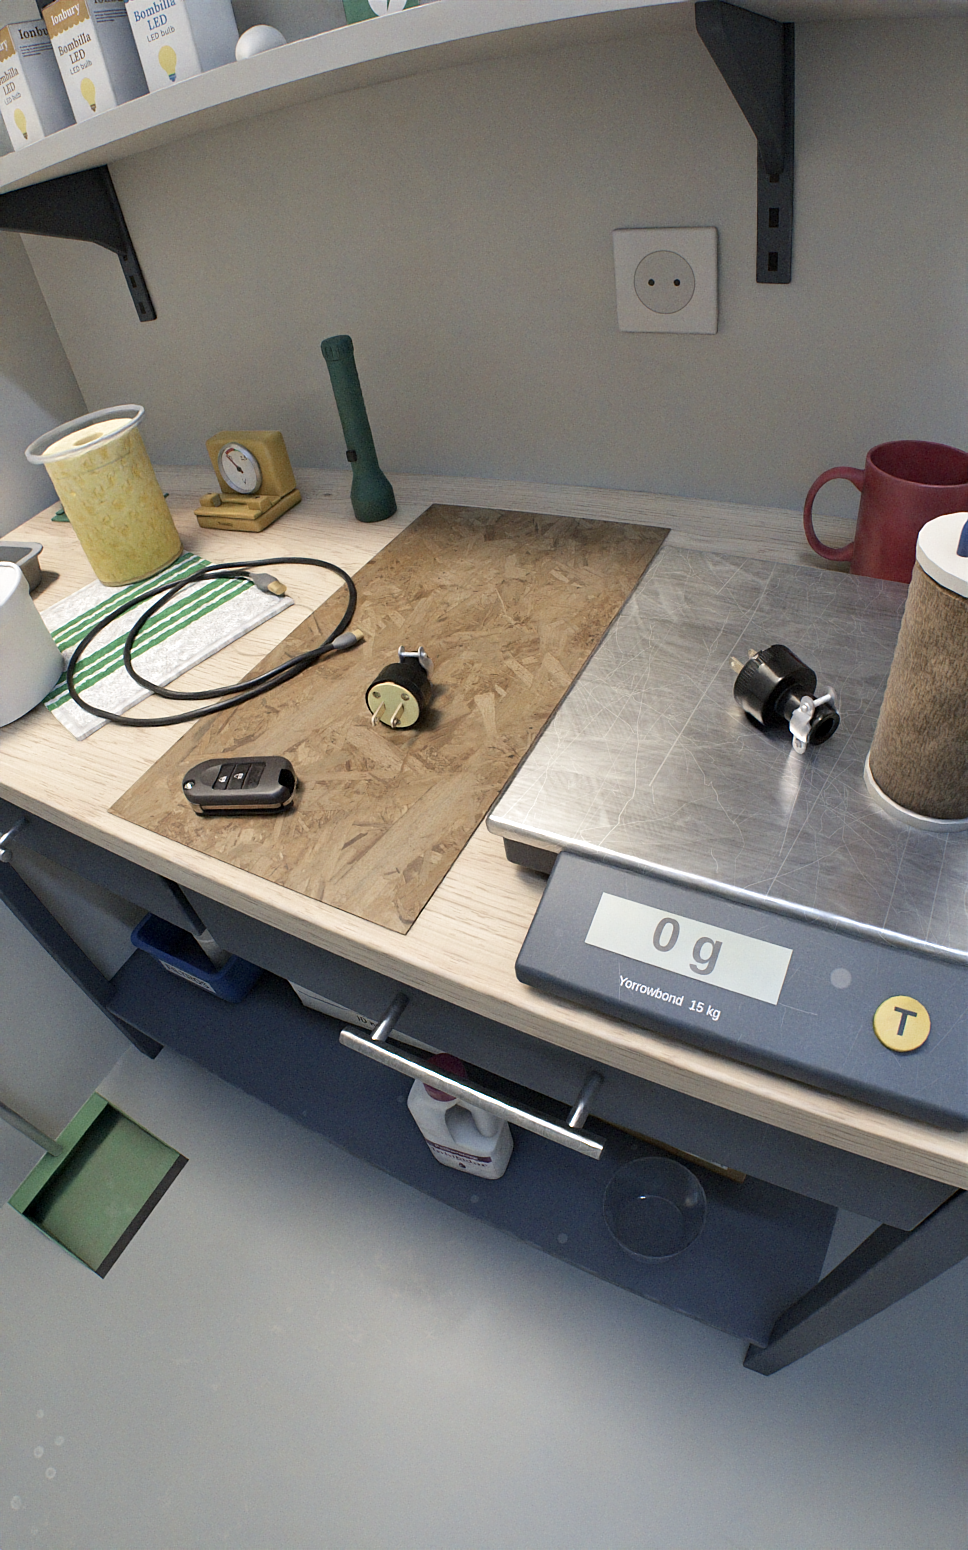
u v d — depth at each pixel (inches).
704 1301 30.90
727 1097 12.59
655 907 13.29
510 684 20.59
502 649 21.79
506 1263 39.93
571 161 21.12
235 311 30.83
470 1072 41.11
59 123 22.95
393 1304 39.10
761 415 23.91
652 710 16.36
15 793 21.38
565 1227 34.42
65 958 44.04
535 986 13.74
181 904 23.32
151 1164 46.81
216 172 26.52
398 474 32.41
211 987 45.45
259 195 26.50
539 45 17.40
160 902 23.94
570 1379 35.03
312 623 24.46
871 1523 27.51
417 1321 38.28
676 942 12.88
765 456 24.79
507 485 29.87
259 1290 40.45
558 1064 17.19
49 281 34.28
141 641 25.37
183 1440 34.70
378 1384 36.09
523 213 22.95
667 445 26.29
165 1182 45.85
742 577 19.52
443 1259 40.58
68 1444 34.71
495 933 15.14
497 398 28.23
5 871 39.26
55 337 36.50
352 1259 41.22
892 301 19.58
